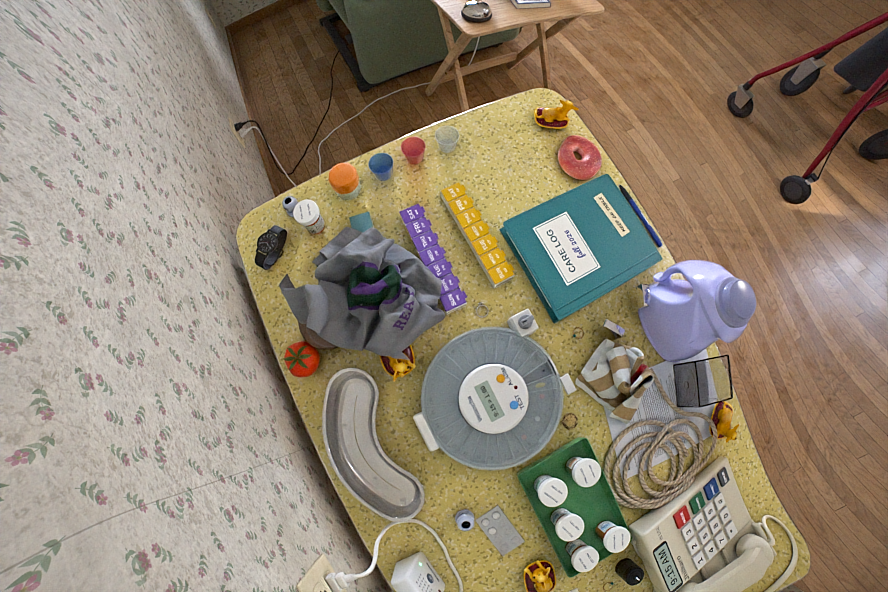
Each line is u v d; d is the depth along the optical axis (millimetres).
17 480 165
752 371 1331
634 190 1512
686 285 578
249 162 1238
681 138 1572
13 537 158
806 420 1271
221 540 304
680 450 599
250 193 1088
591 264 651
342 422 638
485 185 722
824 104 1626
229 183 905
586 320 664
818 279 1406
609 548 513
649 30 1750
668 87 1645
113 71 427
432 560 585
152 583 204
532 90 771
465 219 682
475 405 595
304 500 536
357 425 637
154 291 401
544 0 924
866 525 1184
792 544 552
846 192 1503
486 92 1630
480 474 616
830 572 1152
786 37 1739
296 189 733
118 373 280
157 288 410
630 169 1534
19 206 227
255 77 1711
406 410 641
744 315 428
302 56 1726
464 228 680
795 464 1235
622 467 607
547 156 733
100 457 215
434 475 617
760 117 1613
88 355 247
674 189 1512
